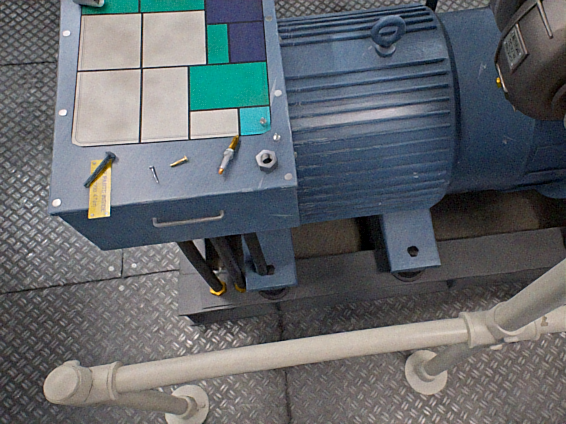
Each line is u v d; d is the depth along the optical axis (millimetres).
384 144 1152
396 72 1133
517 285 1613
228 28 914
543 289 639
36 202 1728
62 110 842
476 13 1253
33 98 1893
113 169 801
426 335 850
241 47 897
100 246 917
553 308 664
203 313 1564
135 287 1611
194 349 1534
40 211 1715
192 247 1104
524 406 1474
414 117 1131
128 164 804
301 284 1458
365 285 1457
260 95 857
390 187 1222
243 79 870
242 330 1556
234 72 876
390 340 847
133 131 828
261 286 1342
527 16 908
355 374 1504
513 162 1253
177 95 856
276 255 1369
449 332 853
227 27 915
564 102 936
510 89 974
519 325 767
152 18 921
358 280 1463
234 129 830
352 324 1562
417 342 850
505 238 1516
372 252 1497
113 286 1613
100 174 796
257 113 843
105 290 1608
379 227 1551
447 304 1588
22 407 1477
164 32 909
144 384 827
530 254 1496
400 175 1204
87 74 871
